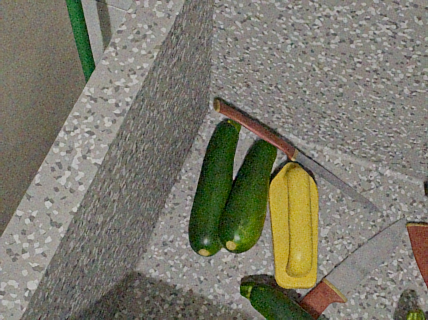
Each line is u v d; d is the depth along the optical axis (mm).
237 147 975
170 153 863
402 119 864
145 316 868
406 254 914
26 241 579
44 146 1042
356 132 922
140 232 852
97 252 699
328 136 953
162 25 680
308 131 961
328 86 863
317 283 893
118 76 653
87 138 623
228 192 905
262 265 902
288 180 869
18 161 971
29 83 918
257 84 914
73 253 626
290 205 852
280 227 887
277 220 891
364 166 969
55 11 918
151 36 674
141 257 898
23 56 875
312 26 785
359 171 965
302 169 886
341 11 749
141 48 667
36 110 969
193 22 755
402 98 831
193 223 875
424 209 943
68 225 588
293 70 862
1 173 931
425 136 875
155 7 689
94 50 1085
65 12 949
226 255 906
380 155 946
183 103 839
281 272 861
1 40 807
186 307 875
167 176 891
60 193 599
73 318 697
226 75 923
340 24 766
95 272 717
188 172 956
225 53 884
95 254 695
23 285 563
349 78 836
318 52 818
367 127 904
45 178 605
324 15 763
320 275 898
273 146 943
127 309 871
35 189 600
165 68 710
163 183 882
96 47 1076
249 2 790
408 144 902
